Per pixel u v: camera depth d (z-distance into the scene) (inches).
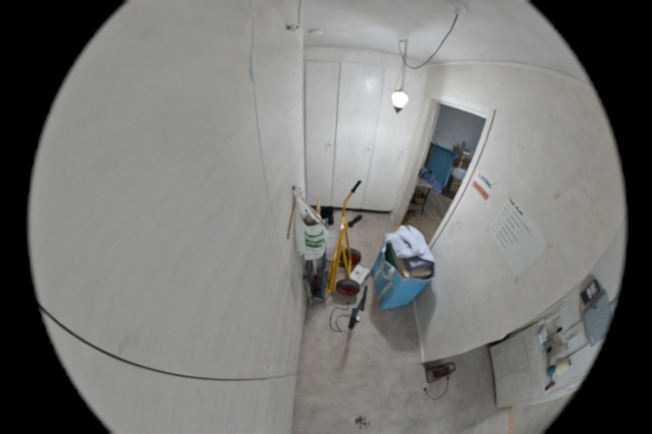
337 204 115.77
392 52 49.44
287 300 34.90
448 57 33.75
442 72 45.00
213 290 10.26
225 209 11.77
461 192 46.33
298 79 26.20
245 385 12.60
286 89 21.08
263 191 19.16
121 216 3.57
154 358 3.95
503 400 21.79
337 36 39.10
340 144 87.87
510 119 22.13
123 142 3.04
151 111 3.90
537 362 17.41
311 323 66.48
